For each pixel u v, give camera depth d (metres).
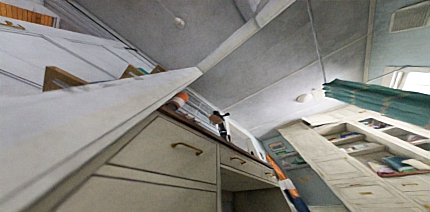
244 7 0.996
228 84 1.751
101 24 1.123
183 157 0.293
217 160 0.396
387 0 0.994
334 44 1.340
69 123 0.149
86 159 0.141
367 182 1.253
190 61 1.481
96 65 0.681
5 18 0.490
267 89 1.826
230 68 1.556
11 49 0.441
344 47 1.359
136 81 0.311
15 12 0.930
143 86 0.319
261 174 0.609
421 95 0.740
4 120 0.114
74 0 1.051
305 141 2.014
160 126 0.307
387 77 1.425
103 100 0.205
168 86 0.433
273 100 2.007
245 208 0.715
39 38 0.549
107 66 0.743
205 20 1.166
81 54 0.655
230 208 0.746
